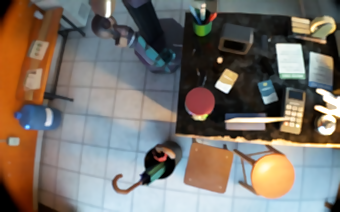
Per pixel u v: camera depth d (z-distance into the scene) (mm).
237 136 618
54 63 1964
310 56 623
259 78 642
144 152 1642
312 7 1634
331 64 604
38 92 1428
